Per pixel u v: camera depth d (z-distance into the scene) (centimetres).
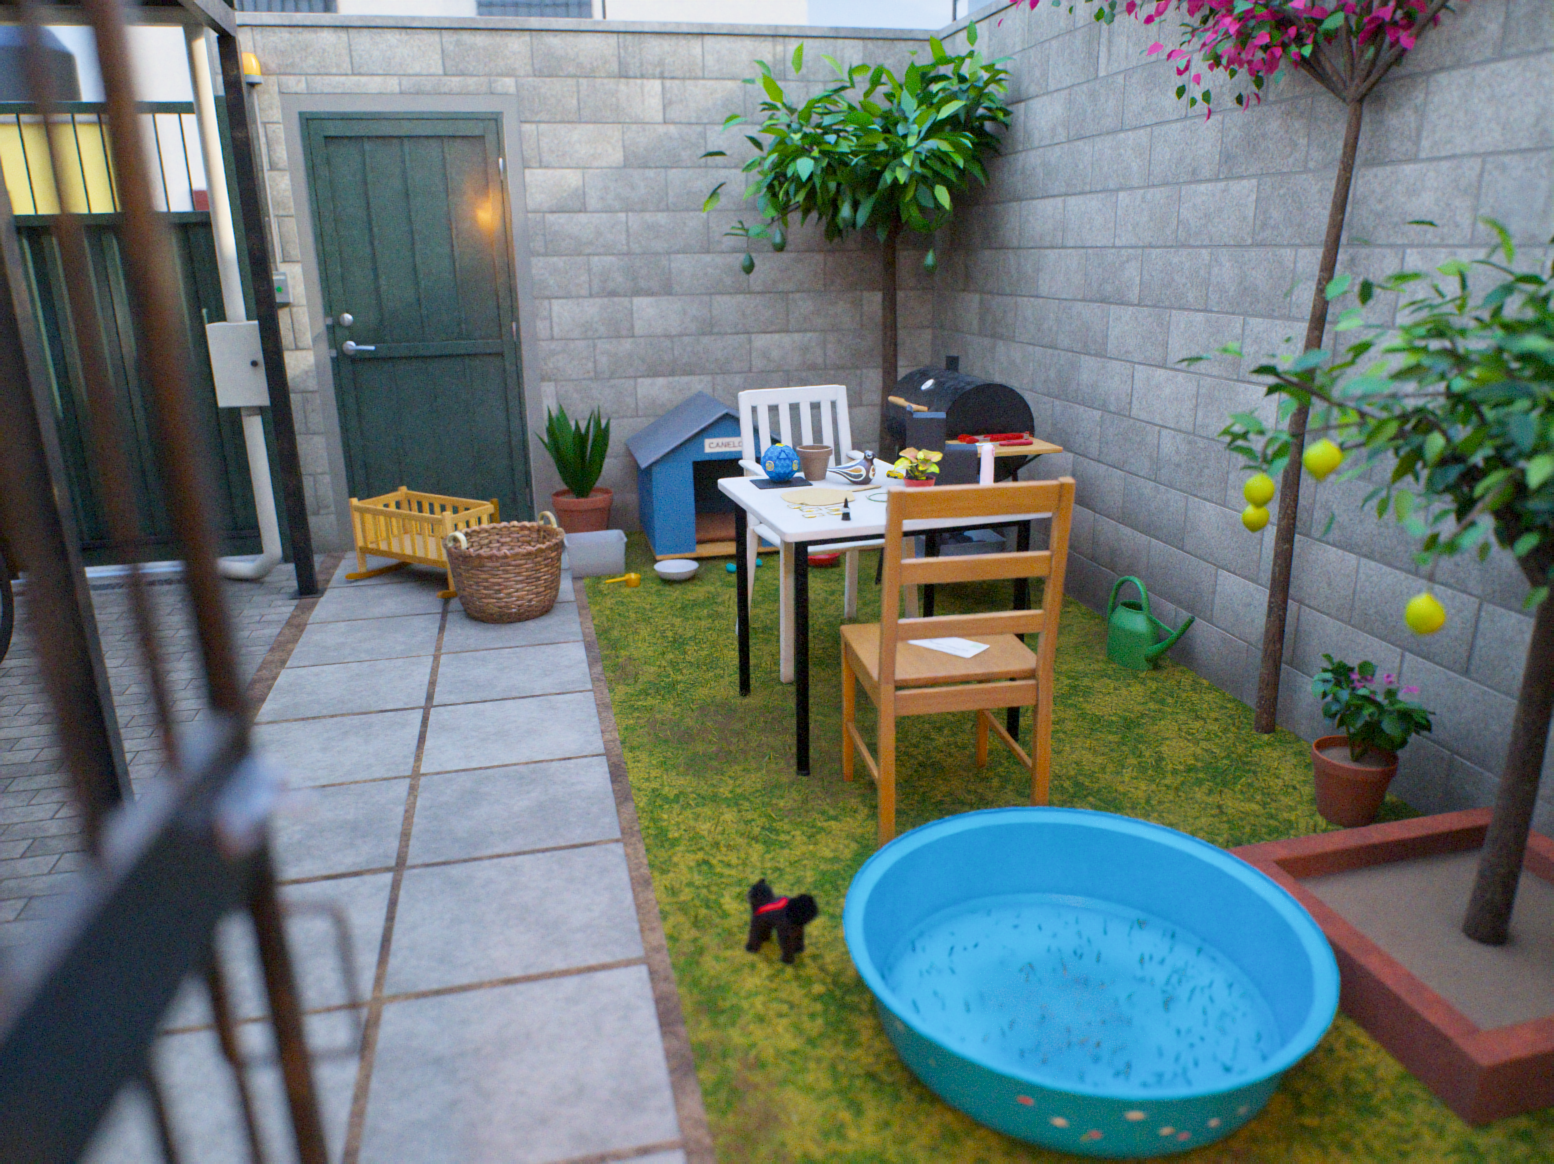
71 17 402.1
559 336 532.5
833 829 273.7
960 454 319.2
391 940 231.9
